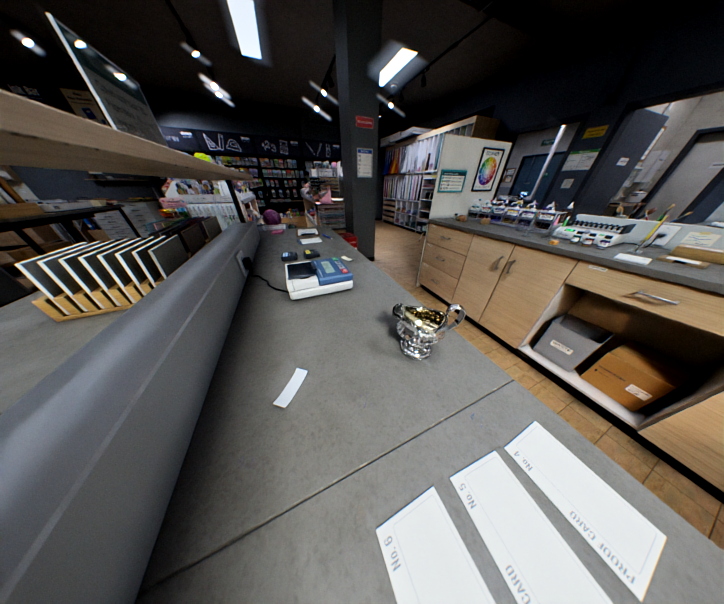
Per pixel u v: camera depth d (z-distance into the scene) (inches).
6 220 72.80
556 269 43.08
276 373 13.48
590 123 95.65
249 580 6.41
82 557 5.12
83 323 18.23
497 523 7.47
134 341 10.24
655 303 31.85
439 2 78.38
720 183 70.53
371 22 71.76
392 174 225.69
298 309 20.45
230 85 144.41
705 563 6.74
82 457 5.88
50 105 134.98
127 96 14.43
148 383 8.21
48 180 151.01
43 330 17.33
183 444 9.32
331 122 201.37
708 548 7.02
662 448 34.45
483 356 14.91
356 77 78.14
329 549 6.96
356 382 12.89
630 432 38.98
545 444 9.77
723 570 6.62
